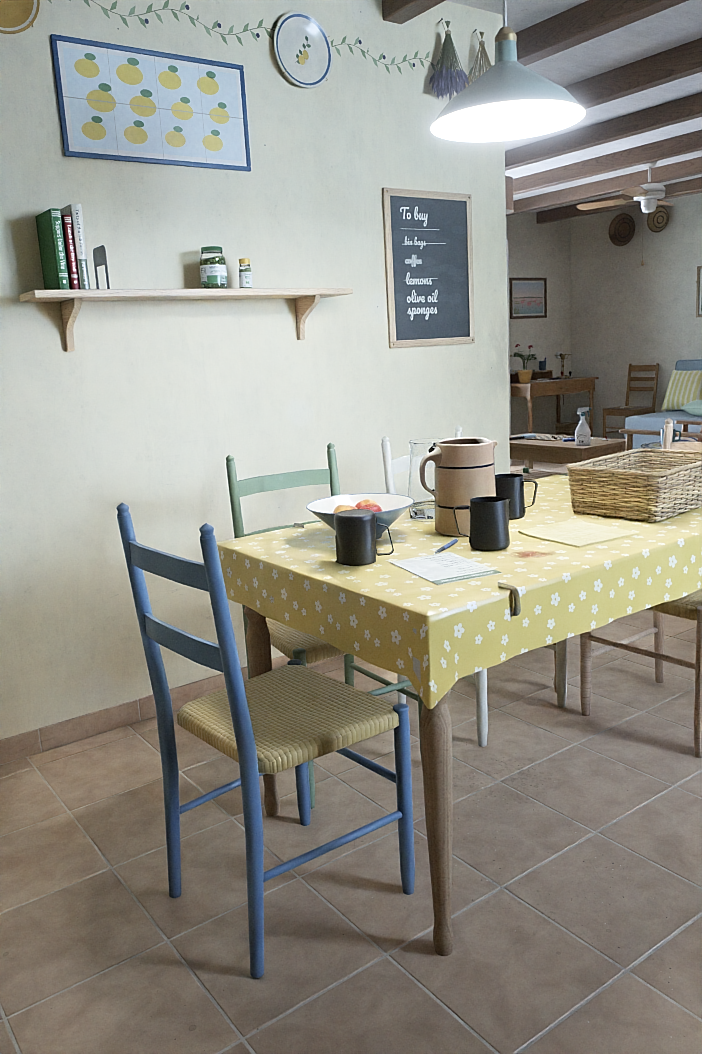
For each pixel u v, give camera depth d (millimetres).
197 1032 1531
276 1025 1536
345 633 1659
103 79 2501
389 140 3146
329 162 3007
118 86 2529
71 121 2464
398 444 3371
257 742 1673
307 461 3125
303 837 2124
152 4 2564
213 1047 1496
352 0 2972
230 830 2174
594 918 1770
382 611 1553
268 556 1937
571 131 5385
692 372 7930
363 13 3005
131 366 2680
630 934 1717
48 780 2489
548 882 1895
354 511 1838
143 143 2597
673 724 2618
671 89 4575
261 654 2126
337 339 3130
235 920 1827
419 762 2470
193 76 2661
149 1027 1548
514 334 8854
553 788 2287
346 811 2232
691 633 3388
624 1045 1451
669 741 2511
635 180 6899
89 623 2714
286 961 1696
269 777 2208
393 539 2035
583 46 3811
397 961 1679
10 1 2326
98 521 2686
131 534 1728
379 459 3325
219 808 2283
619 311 8816
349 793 2321
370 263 3171
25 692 2623
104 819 2260
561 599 1652
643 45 3843
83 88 2471
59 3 2410
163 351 2737
